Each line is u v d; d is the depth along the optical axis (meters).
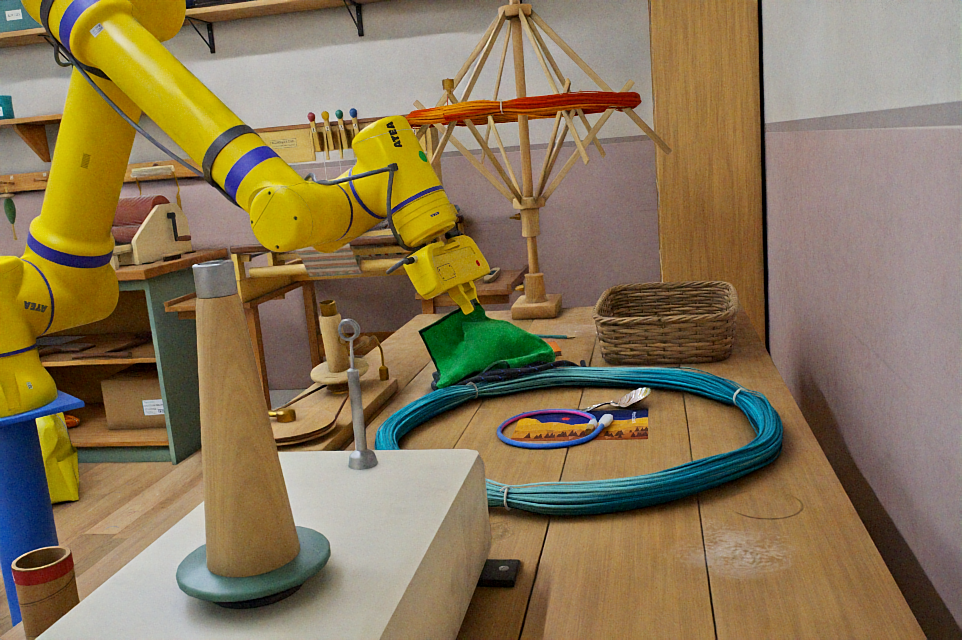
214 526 0.532
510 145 3.694
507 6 1.853
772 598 0.714
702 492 0.936
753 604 0.708
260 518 0.530
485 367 1.366
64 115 1.632
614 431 1.154
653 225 3.650
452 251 1.421
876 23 1.170
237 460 0.524
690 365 1.452
